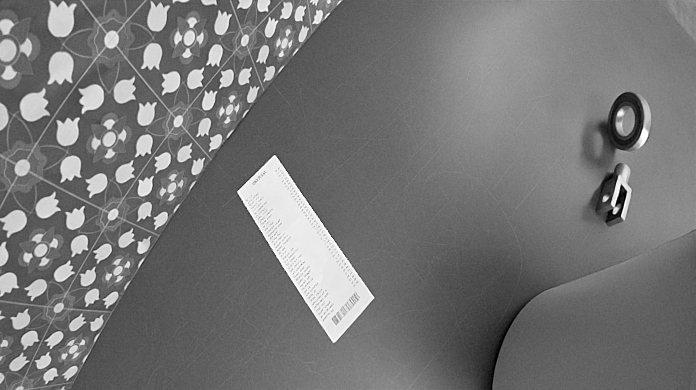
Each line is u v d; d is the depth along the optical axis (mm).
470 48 439
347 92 411
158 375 308
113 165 243
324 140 391
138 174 278
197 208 364
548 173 384
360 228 361
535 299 312
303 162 382
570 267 349
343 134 394
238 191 370
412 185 376
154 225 337
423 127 398
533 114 410
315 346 324
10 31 115
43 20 133
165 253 347
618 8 497
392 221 363
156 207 326
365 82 416
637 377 117
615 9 495
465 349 324
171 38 238
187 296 334
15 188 157
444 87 417
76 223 227
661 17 508
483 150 391
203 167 375
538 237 360
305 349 323
